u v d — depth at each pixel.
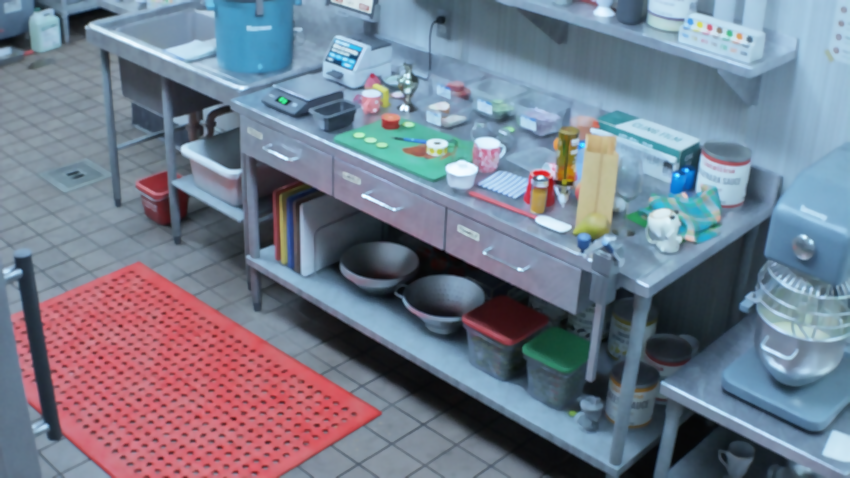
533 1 3.422
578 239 2.750
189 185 4.640
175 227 4.790
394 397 3.903
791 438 2.792
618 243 2.861
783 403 2.845
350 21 4.417
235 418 3.749
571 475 3.558
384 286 3.924
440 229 3.367
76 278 4.538
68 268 4.609
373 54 4.071
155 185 5.078
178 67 4.262
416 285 3.912
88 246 4.791
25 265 1.377
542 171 3.264
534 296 3.895
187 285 4.530
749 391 2.897
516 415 3.442
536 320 3.582
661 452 3.122
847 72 3.049
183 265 4.677
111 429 3.635
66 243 4.806
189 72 4.217
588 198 3.078
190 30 5.049
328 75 4.139
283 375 3.973
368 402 3.870
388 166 3.465
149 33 4.886
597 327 2.980
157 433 3.632
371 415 3.785
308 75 4.025
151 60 4.395
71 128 5.991
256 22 4.152
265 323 4.299
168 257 4.734
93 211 5.098
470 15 4.028
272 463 3.529
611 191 3.053
